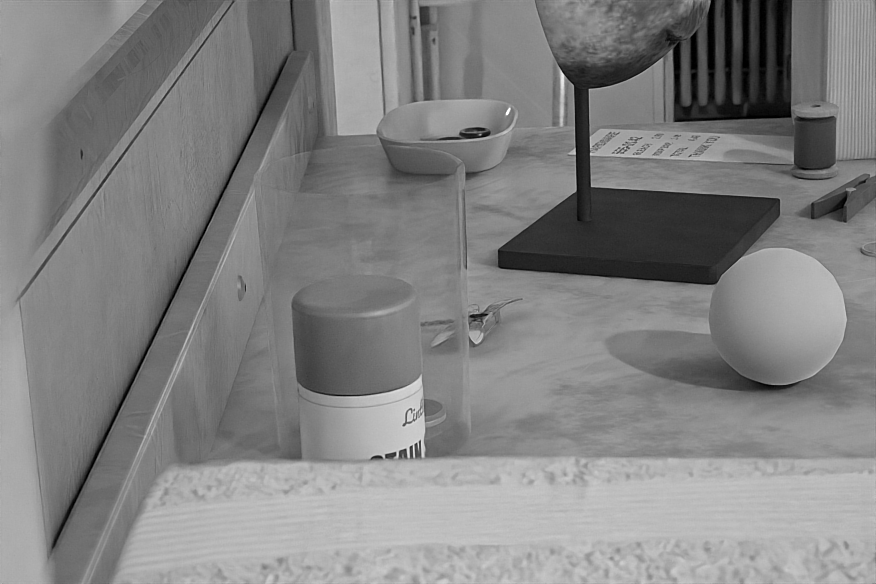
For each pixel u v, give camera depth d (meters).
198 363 0.806
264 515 0.401
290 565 0.373
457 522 0.390
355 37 2.538
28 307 0.596
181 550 0.389
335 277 0.703
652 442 0.824
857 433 0.824
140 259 0.785
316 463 0.434
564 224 1.111
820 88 1.254
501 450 0.823
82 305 0.673
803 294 0.850
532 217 1.166
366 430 0.680
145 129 0.807
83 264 0.677
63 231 0.648
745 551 0.373
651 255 1.046
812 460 0.421
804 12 1.289
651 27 1.030
